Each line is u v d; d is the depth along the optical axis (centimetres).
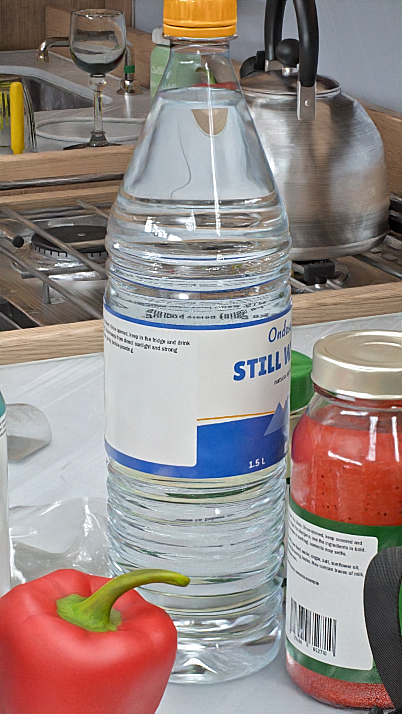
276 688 83.7
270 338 79.8
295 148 158.0
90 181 191.5
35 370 127.4
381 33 203.6
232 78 215.9
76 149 191.0
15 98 190.8
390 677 68.9
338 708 81.9
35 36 270.3
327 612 80.4
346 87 212.2
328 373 78.4
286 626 83.6
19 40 269.4
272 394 80.8
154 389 79.5
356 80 209.9
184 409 79.4
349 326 138.0
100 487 106.8
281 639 88.4
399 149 183.7
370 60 206.5
